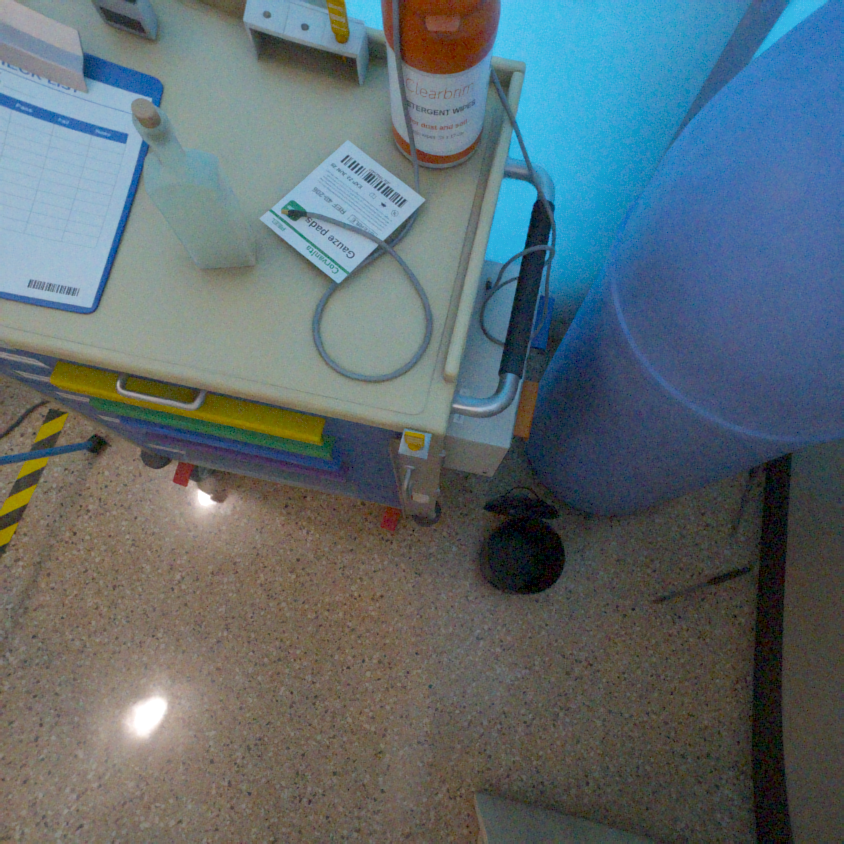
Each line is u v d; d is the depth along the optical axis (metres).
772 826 1.267
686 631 1.410
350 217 0.656
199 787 1.296
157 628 1.378
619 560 1.450
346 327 0.636
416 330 0.638
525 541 1.450
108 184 0.667
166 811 1.285
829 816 1.145
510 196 1.117
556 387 1.150
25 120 0.681
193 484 1.468
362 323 0.638
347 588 1.413
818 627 1.215
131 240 0.656
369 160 0.676
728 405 0.718
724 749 1.346
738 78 0.648
